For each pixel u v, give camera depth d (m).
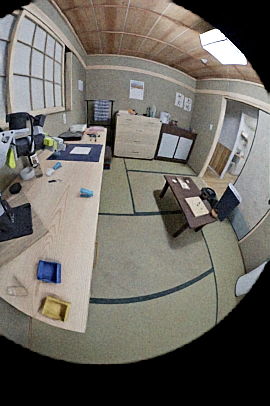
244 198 0.536
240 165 1.659
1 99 0.277
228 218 0.809
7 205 0.238
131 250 0.807
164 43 0.481
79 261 0.215
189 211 0.743
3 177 0.385
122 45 0.832
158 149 2.066
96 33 0.538
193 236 0.806
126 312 0.337
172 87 1.471
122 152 2.135
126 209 1.195
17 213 0.282
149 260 0.708
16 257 0.183
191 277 0.448
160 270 0.609
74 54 0.795
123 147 2.067
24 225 0.253
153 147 2.000
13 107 0.344
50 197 0.388
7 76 0.217
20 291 0.094
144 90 1.658
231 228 0.660
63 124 1.079
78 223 0.309
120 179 1.646
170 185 1.044
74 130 1.245
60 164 0.558
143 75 1.445
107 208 1.206
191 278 0.439
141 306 0.365
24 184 0.439
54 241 0.252
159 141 1.952
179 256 0.672
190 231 0.867
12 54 0.142
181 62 0.792
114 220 1.078
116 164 2.009
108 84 1.664
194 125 1.753
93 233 0.284
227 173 2.038
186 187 0.984
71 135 0.931
